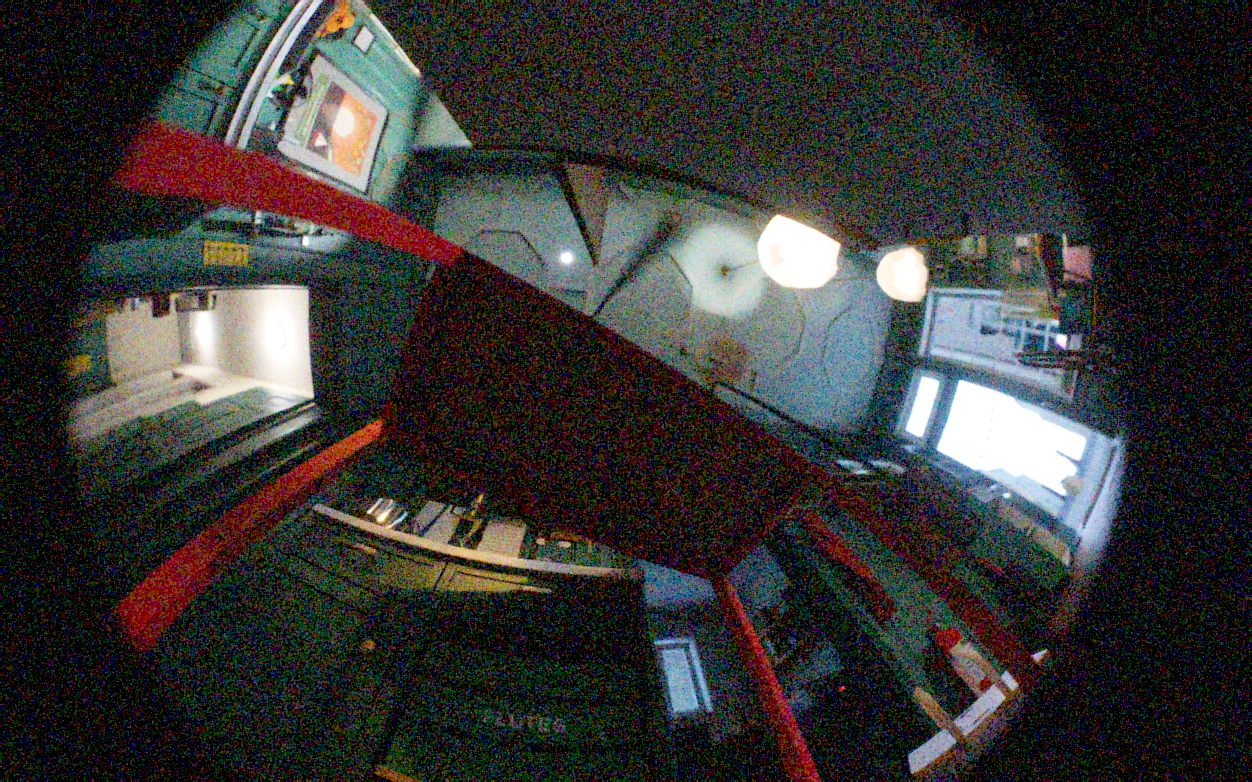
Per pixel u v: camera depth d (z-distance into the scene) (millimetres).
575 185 631
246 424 1043
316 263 1244
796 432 3068
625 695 334
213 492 630
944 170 123
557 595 483
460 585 491
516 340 463
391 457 1635
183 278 385
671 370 449
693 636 2674
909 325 2460
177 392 1218
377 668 262
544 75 217
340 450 339
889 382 2807
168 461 445
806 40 88
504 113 298
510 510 1228
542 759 209
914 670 350
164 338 1398
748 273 2579
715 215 2411
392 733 194
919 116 88
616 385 489
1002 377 1133
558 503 557
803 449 2633
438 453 486
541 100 268
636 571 587
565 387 488
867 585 776
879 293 2602
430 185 2182
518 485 543
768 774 734
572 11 119
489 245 2462
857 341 2788
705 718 1646
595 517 569
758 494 568
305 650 223
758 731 1133
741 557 583
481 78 216
